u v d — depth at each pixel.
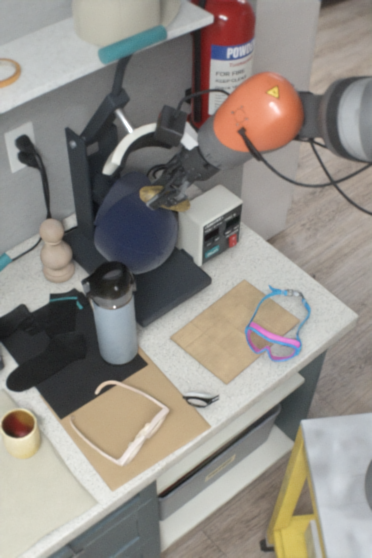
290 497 1.675
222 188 1.640
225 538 2.043
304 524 1.848
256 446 2.080
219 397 1.458
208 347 1.532
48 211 1.601
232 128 1.183
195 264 1.645
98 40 1.319
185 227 1.617
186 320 1.584
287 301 1.622
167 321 1.581
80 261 1.649
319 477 1.365
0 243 1.692
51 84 1.251
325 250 2.796
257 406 1.824
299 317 1.593
